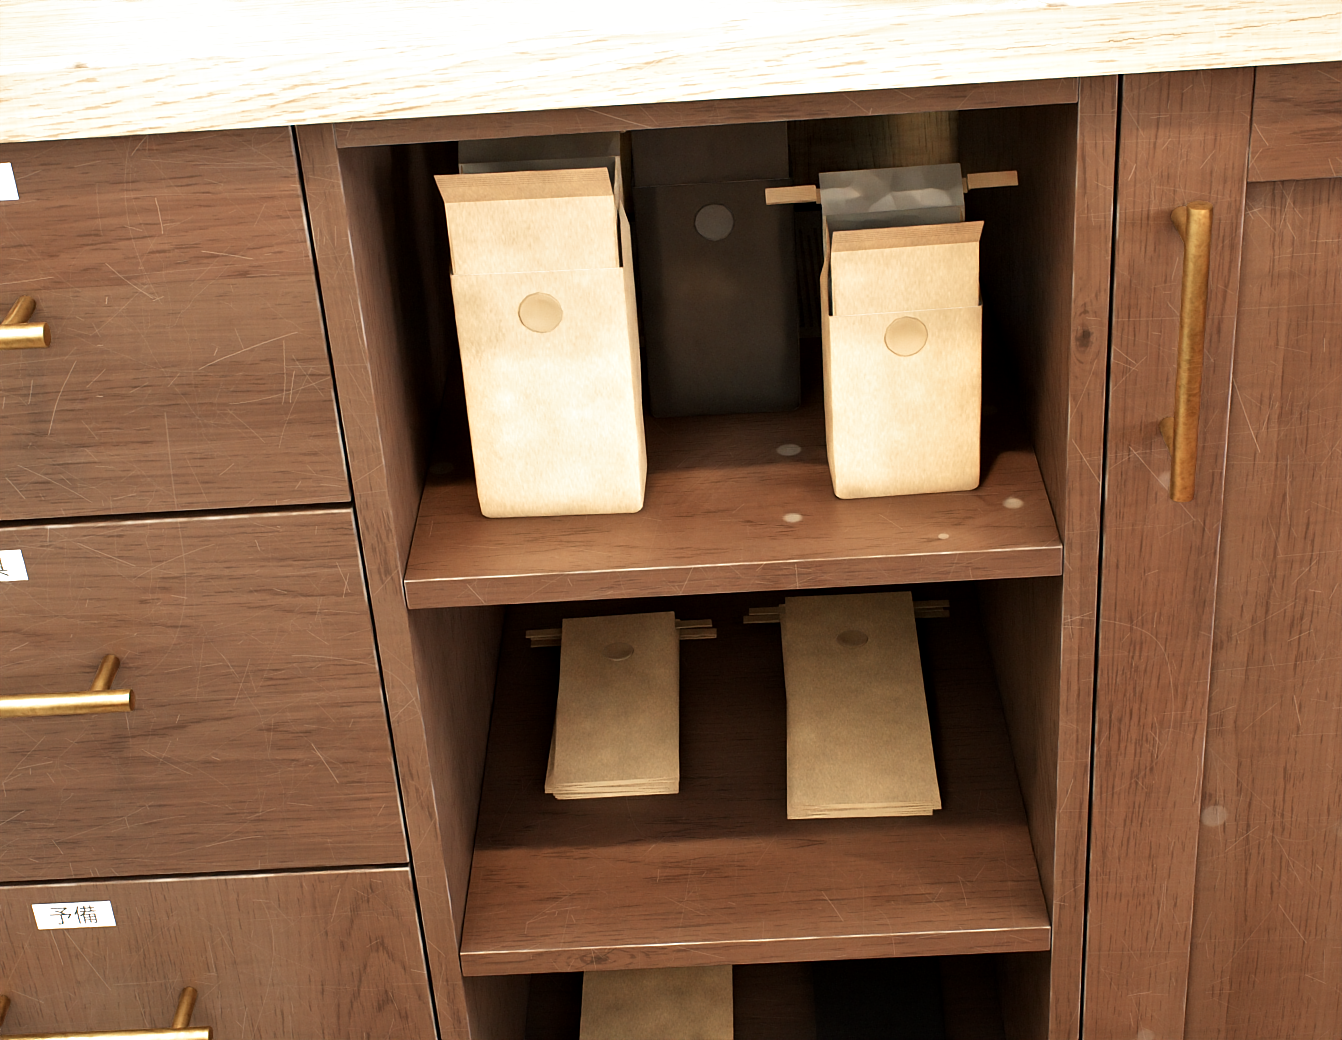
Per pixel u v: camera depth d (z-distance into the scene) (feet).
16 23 3.376
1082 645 3.733
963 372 3.691
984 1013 5.055
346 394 3.500
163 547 3.650
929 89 3.231
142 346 3.459
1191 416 3.345
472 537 3.793
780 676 4.840
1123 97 3.235
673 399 4.115
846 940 4.076
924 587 5.124
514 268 3.591
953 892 4.159
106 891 4.032
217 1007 4.177
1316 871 4.014
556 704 4.804
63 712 3.651
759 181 3.888
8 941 4.097
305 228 3.355
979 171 4.586
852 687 4.710
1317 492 3.605
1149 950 4.081
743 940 4.081
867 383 3.697
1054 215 3.542
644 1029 5.047
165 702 3.812
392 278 3.749
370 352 3.488
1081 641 3.729
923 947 4.083
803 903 4.161
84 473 3.579
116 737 3.852
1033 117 3.726
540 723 4.744
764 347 4.055
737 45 3.149
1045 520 3.710
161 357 3.469
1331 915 4.067
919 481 3.799
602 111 3.253
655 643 4.911
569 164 3.682
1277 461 3.576
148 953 4.109
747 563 3.656
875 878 4.211
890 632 4.886
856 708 4.641
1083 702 3.794
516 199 3.527
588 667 4.847
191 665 3.772
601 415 3.723
